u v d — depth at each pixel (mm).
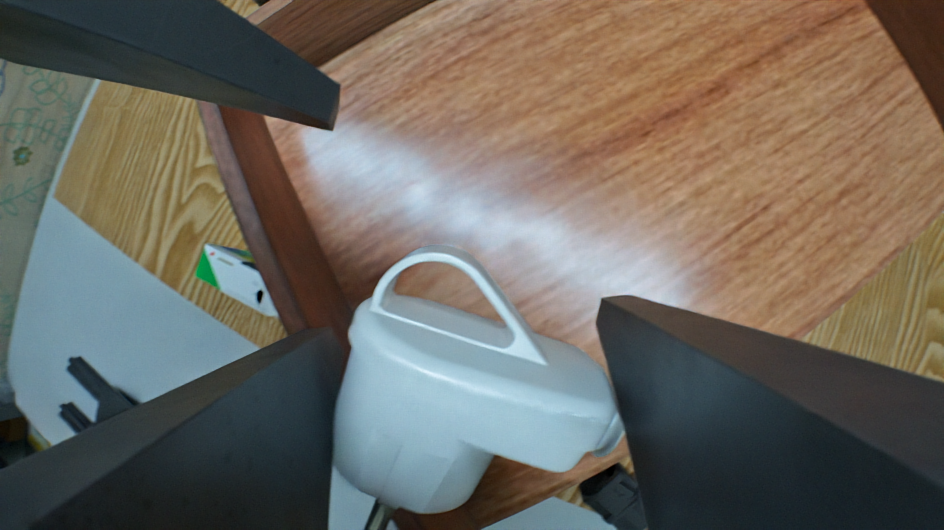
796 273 164
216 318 386
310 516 66
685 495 52
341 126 185
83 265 411
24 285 422
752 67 171
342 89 186
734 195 169
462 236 177
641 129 174
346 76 186
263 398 59
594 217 173
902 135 161
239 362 67
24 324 419
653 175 172
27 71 329
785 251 165
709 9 174
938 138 158
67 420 381
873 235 161
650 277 170
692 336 54
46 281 417
